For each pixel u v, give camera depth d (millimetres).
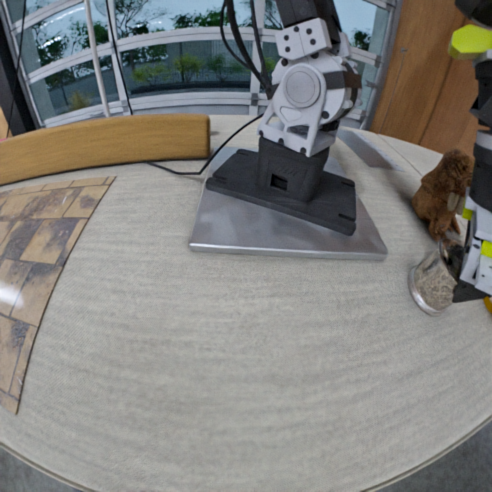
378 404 121
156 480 86
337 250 220
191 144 342
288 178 259
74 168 353
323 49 130
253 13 137
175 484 85
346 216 245
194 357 158
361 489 72
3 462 312
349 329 172
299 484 84
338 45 152
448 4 586
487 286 69
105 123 303
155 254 229
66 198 297
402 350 150
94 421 111
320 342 166
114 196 300
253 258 228
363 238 232
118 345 160
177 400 133
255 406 132
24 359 129
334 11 124
